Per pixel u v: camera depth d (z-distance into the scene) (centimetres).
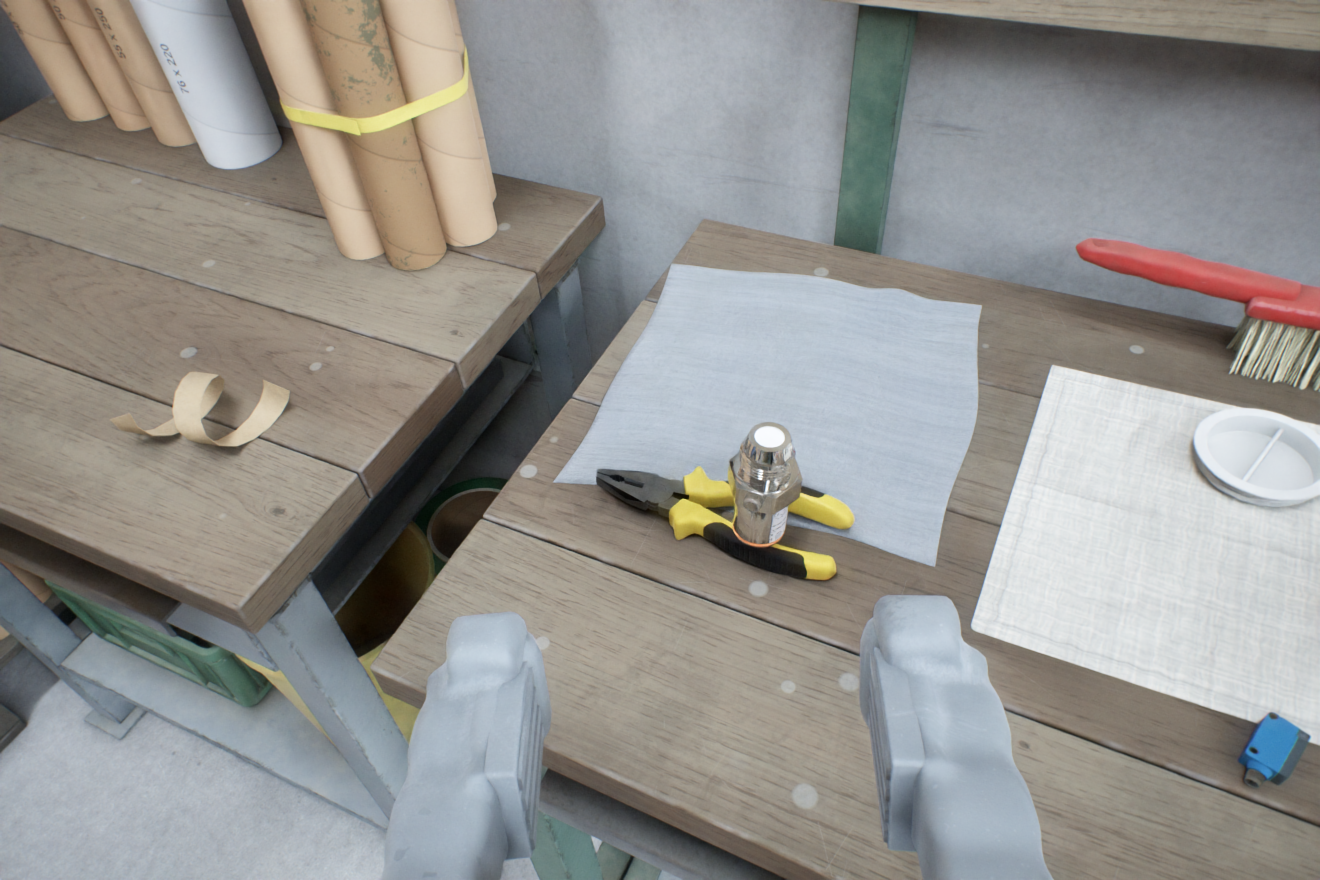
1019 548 62.3
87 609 128.7
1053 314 77.7
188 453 74.1
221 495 70.9
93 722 148.4
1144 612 58.5
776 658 58.3
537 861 89.6
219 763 142.7
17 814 140.0
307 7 70.9
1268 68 68.8
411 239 85.7
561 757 55.5
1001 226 86.2
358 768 95.7
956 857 14.1
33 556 78.5
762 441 54.7
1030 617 58.8
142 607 74.2
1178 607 58.6
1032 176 81.7
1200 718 53.9
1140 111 74.3
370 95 75.6
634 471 66.5
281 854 132.9
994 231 86.8
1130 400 70.5
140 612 74.0
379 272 88.5
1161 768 52.3
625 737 55.5
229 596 64.5
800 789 52.7
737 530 60.0
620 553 64.5
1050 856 49.5
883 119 75.9
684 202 100.3
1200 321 75.8
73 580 76.5
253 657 81.9
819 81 84.1
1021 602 59.6
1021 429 69.5
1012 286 80.4
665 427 72.2
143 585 75.6
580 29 91.2
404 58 76.8
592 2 88.7
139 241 94.7
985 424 70.1
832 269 83.8
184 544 67.9
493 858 15.8
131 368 81.5
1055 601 59.5
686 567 63.3
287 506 69.6
